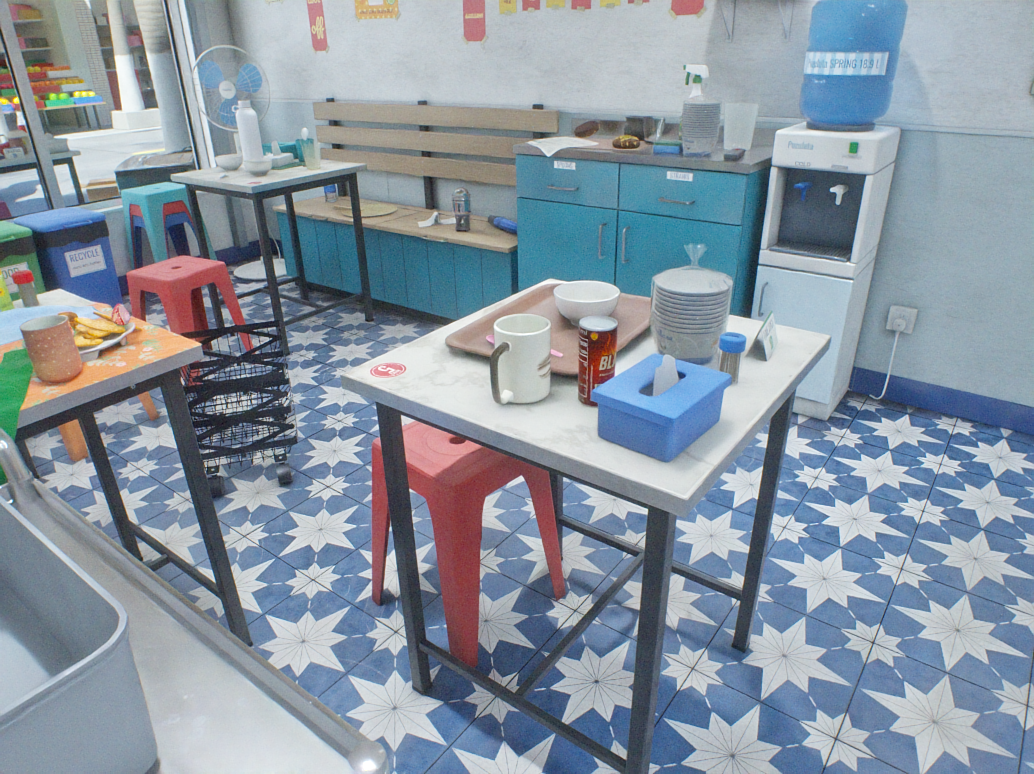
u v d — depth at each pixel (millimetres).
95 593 462
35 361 1090
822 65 2038
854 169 2066
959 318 2324
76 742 419
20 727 385
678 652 1541
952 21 2035
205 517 1397
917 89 2155
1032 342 2219
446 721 1398
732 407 995
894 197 2307
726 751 1320
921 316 2394
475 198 3398
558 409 1002
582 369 988
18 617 609
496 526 1960
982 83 2048
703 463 867
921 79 2138
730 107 2422
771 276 2343
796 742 1332
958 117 2117
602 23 2688
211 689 540
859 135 2030
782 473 2158
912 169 2244
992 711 1374
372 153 3632
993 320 2264
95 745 431
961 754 1294
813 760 1297
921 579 1721
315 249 3684
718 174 2214
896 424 2407
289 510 2049
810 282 2271
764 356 1149
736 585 1724
